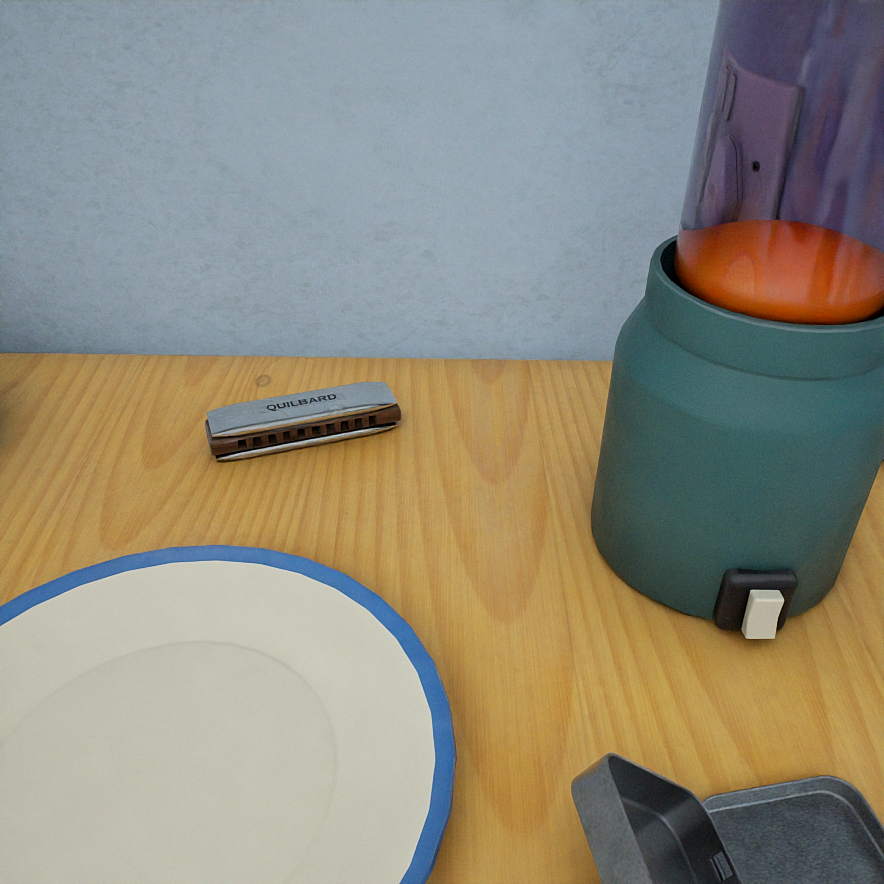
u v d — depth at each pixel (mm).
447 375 515
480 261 519
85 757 291
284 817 274
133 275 525
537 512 411
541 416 480
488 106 467
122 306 537
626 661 336
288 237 511
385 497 418
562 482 430
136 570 349
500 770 296
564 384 509
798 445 297
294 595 343
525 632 348
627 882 219
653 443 324
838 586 372
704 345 300
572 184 492
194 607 341
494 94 463
